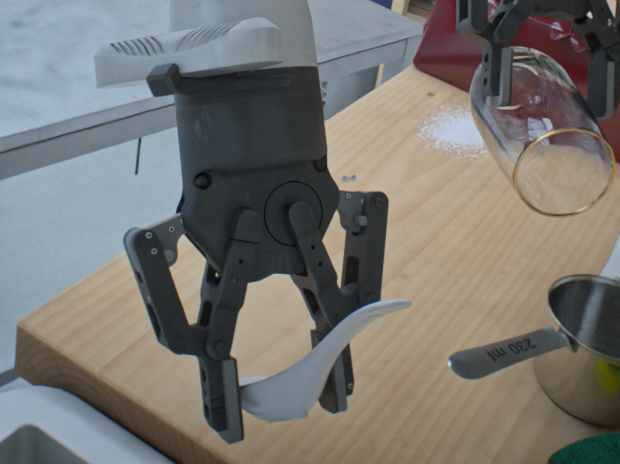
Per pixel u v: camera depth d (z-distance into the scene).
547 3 0.574
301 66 0.423
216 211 0.414
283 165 0.410
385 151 0.778
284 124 0.409
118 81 0.384
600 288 0.561
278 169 0.429
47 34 1.035
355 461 0.453
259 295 0.564
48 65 0.958
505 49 0.560
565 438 0.493
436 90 0.926
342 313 0.429
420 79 0.947
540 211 0.541
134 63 0.382
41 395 0.483
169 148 2.504
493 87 0.558
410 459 0.461
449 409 0.499
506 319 0.584
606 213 0.741
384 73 1.318
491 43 0.563
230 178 0.419
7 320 1.759
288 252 0.425
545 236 0.690
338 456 0.454
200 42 0.373
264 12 0.415
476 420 0.494
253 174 0.424
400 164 0.761
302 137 0.414
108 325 0.516
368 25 1.254
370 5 1.340
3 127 0.819
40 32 1.037
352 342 0.538
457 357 0.467
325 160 0.446
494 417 0.499
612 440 0.461
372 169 0.744
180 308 0.397
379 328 0.554
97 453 0.454
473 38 0.572
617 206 0.756
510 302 0.603
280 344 0.525
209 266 0.430
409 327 0.560
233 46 0.367
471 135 0.837
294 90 0.416
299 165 0.434
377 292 0.441
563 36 0.851
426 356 0.537
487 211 0.711
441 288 0.604
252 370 0.501
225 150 0.403
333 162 0.744
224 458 0.443
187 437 0.452
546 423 0.501
